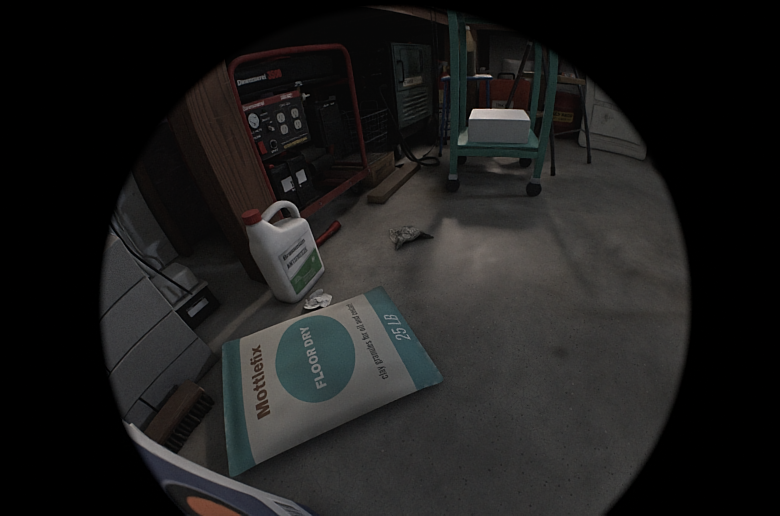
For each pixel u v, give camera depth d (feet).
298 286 2.574
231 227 2.430
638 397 1.585
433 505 1.347
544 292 2.399
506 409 1.685
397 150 5.526
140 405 1.624
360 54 4.089
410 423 1.694
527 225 3.259
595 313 2.154
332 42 4.981
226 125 1.920
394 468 1.509
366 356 1.834
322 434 1.695
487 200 3.857
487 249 2.968
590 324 2.080
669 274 2.380
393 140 5.260
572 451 1.438
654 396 1.559
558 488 1.311
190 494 0.449
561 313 2.200
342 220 3.856
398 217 3.737
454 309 2.367
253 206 2.399
